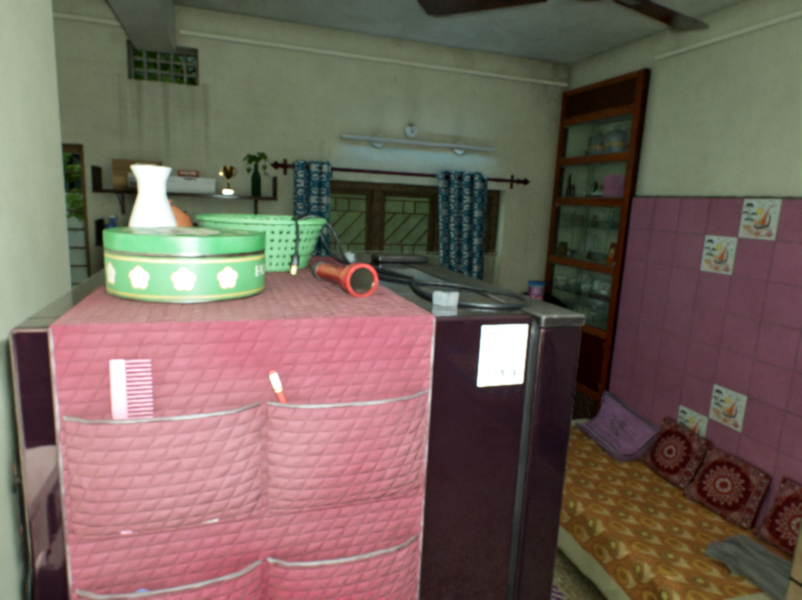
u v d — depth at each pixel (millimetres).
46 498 516
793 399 2508
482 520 690
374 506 630
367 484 593
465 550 691
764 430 2645
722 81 2870
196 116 3348
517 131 4070
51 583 533
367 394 599
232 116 3415
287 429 556
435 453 648
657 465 3091
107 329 501
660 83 3274
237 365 546
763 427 2650
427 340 610
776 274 2576
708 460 2862
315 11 3192
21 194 903
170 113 3299
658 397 3289
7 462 828
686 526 2584
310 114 3564
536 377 679
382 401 574
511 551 725
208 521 554
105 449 497
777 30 2583
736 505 2640
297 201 3487
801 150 2485
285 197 3616
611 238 4115
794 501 2449
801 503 2420
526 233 4265
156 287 594
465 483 670
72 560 531
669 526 2577
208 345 533
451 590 696
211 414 519
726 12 2841
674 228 3153
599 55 3795
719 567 2293
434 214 4081
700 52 2998
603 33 3336
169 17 2874
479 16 3142
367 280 704
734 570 2268
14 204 871
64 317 516
